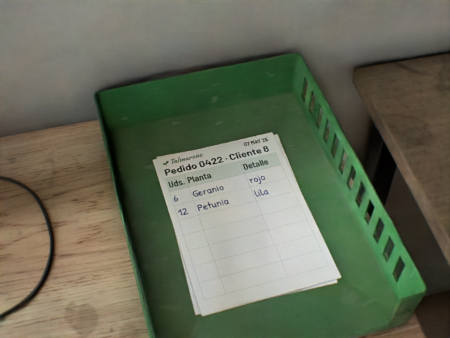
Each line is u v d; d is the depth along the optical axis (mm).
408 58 903
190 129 815
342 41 850
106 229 726
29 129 832
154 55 793
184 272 686
